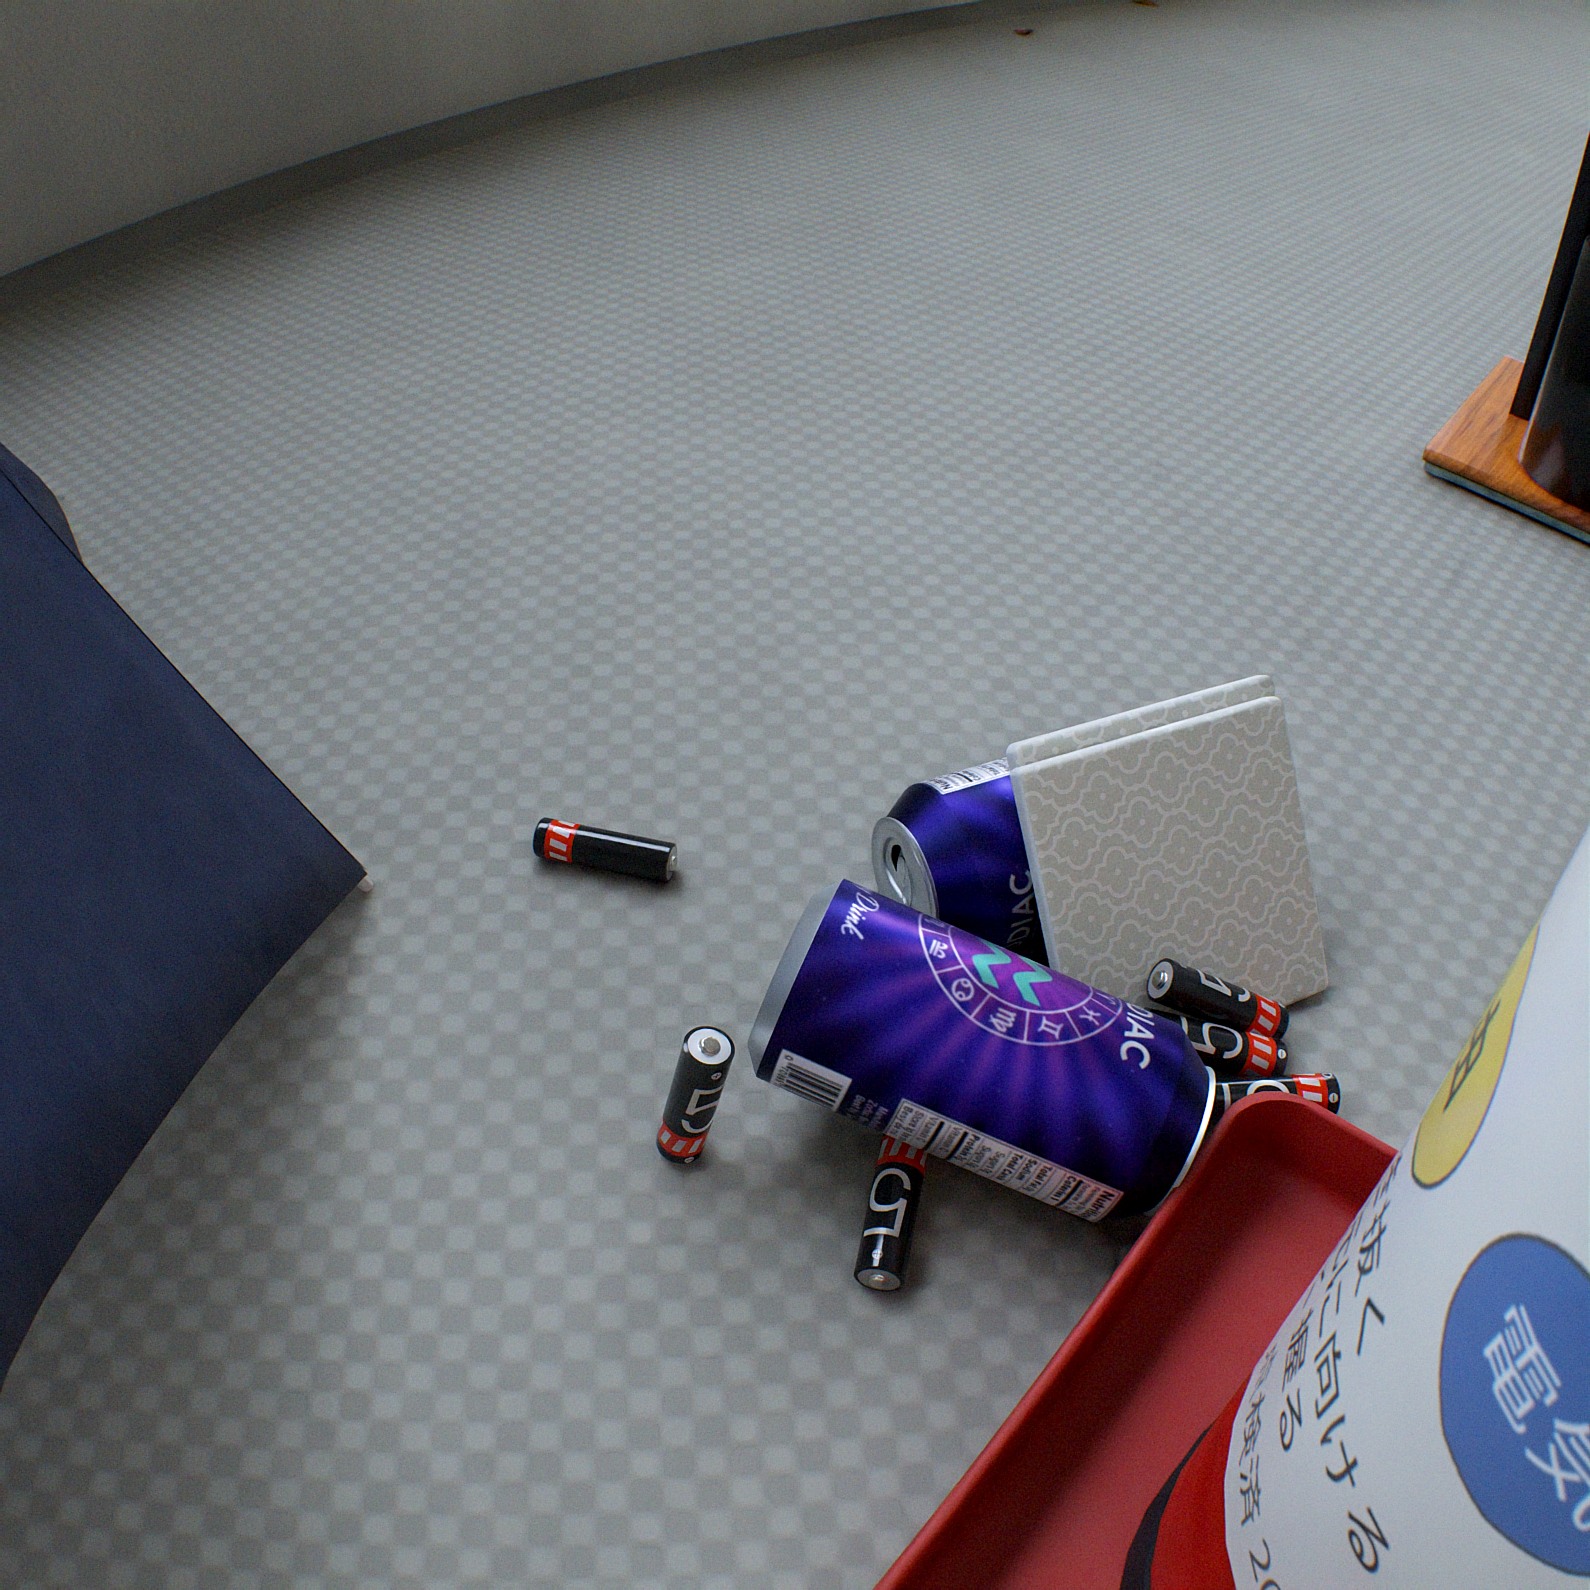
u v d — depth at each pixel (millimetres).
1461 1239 150
